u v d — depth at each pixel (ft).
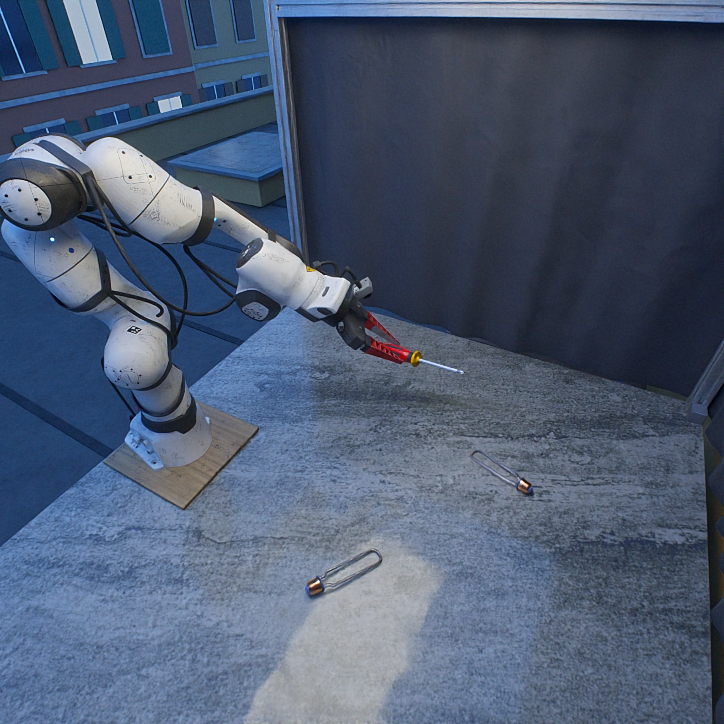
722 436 3.542
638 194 3.394
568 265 3.951
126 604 2.781
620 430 3.797
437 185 4.063
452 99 3.610
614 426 3.833
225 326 9.899
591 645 2.555
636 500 3.276
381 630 2.647
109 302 2.721
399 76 3.749
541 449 3.661
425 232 4.380
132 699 2.394
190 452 3.553
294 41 3.993
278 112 4.229
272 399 4.172
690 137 3.033
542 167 3.596
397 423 3.913
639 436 3.741
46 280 2.514
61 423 7.725
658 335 3.884
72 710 2.355
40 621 2.705
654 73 2.966
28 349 9.402
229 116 22.680
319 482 3.461
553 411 3.984
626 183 3.407
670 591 2.772
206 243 13.161
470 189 3.974
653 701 2.336
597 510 3.223
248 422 3.955
